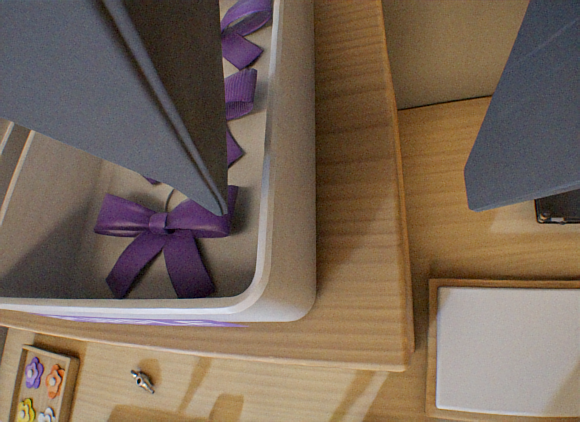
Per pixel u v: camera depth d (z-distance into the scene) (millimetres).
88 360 368
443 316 237
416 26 254
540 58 62
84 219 136
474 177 83
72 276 127
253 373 294
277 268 65
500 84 73
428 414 221
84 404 347
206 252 112
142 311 68
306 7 124
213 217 103
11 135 132
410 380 247
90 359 367
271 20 148
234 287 103
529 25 63
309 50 120
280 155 74
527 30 64
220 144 58
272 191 68
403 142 327
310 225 94
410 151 320
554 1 57
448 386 219
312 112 113
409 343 88
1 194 127
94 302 74
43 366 385
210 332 104
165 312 66
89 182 141
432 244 280
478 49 267
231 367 304
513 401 200
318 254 101
